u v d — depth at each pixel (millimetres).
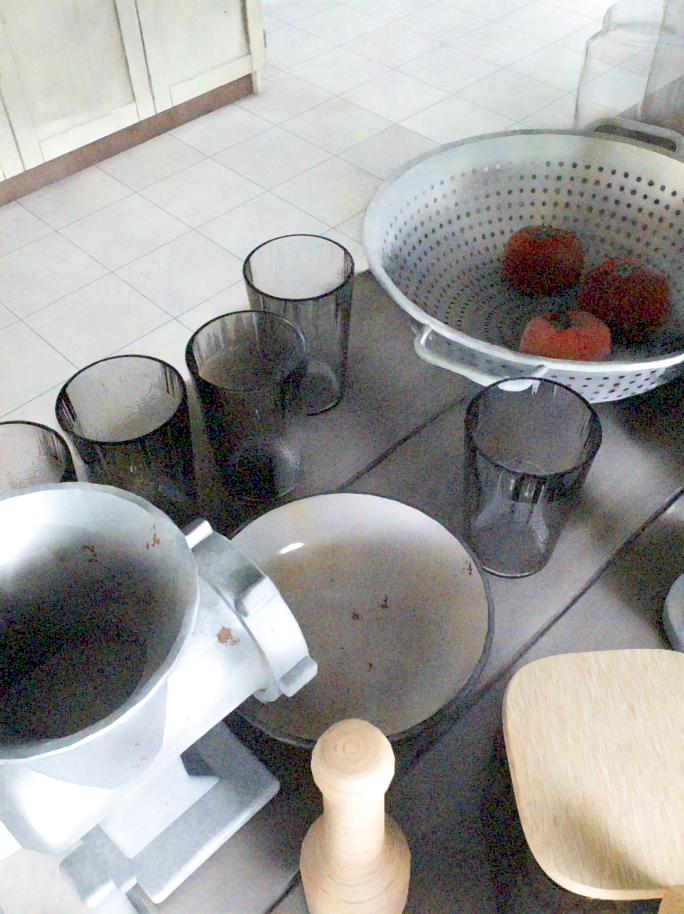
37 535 350
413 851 460
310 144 2522
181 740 370
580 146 732
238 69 2574
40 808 334
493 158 737
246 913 442
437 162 717
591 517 604
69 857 452
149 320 2011
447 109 2644
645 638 541
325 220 2265
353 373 705
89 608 369
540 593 564
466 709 517
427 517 539
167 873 445
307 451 650
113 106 2356
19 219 2296
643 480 625
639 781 351
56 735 342
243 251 2182
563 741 363
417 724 449
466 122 2589
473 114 2620
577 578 571
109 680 356
